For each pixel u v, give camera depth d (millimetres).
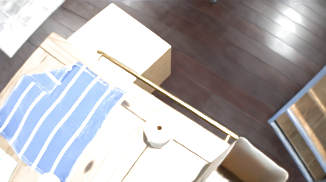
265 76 1553
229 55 1616
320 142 1122
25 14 1823
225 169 542
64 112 601
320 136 1134
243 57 1609
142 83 1326
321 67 1572
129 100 611
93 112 599
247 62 1594
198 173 541
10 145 572
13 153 563
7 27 1784
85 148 566
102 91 619
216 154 556
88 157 560
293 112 1191
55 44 682
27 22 1787
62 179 539
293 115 1183
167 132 515
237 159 445
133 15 1761
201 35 1680
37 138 576
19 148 566
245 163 431
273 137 1401
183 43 1658
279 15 1748
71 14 1793
